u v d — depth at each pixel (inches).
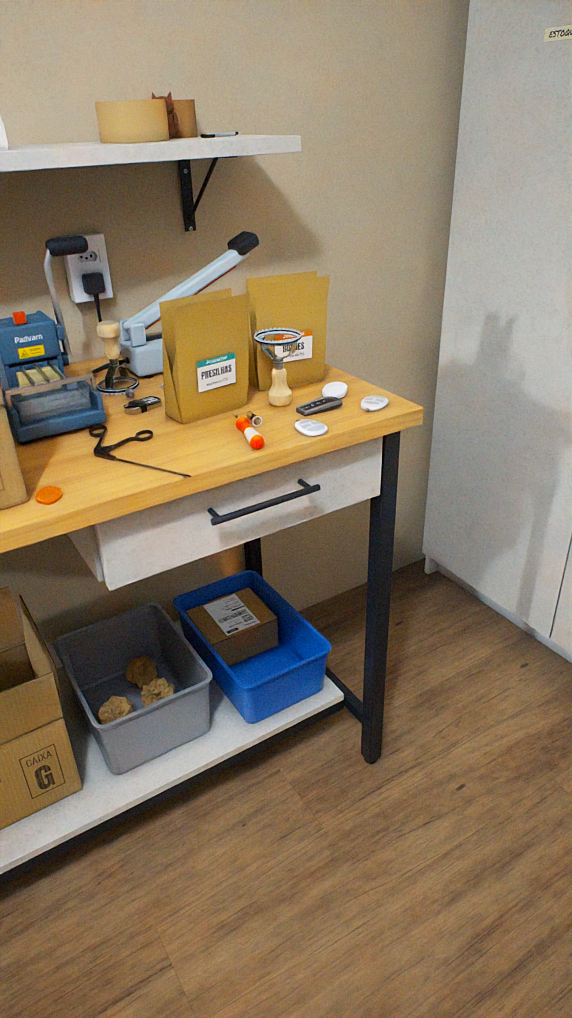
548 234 57.54
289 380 48.17
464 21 60.67
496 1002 45.59
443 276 71.81
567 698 68.54
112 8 46.24
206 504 39.94
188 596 67.10
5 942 49.81
